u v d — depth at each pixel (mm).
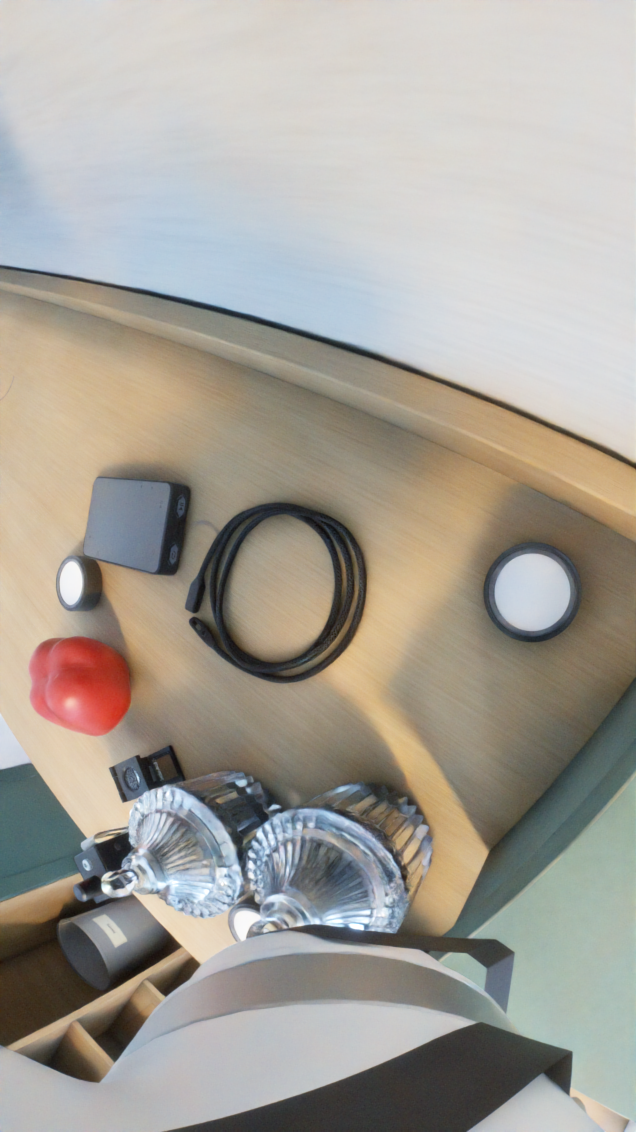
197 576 361
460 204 83
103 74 74
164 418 404
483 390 208
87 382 470
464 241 96
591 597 236
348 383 240
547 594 232
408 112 62
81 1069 823
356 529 309
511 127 54
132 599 405
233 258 184
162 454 401
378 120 67
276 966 65
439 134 64
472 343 159
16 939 1204
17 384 556
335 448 321
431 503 286
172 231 176
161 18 53
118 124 97
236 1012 51
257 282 206
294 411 339
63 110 94
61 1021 817
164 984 1290
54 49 65
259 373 357
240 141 91
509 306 117
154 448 407
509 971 73
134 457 419
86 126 101
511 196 72
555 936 125
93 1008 897
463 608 271
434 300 139
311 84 63
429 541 285
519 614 239
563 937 123
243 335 277
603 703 227
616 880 119
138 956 1236
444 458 284
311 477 328
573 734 233
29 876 1184
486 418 204
